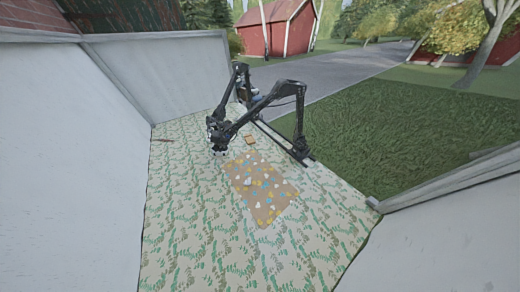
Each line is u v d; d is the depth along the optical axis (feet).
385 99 10.788
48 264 0.959
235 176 2.583
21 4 2.716
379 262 1.221
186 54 3.766
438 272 0.785
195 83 4.378
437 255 0.881
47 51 1.816
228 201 2.207
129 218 1.813
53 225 1.082
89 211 1.379
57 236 1.074
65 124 1.573
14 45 1.443
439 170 5.303
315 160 2.736
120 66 3.174
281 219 1.949
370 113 9.200
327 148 6.662
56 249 1.032
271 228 1.865
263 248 1.694
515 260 0.598
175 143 3.546
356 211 1.982
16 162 1.054
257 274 1.511
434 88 12.213
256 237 1.791
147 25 4.942
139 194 2.215
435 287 0.729
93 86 2.423
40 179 1.144
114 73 3.194
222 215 2.037
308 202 2.125
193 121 4.462
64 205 1.206
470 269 0.689
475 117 8.116
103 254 1.317
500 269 0.609
